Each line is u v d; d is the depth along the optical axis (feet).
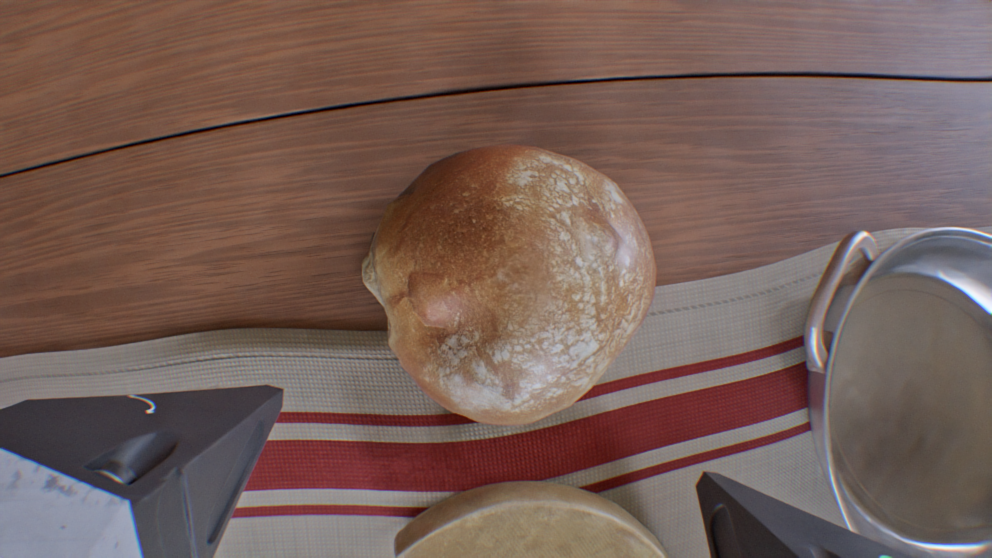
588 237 0.576
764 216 0.785
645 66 0.781
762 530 0.311
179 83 0.753
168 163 0.751
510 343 0.562
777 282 0.779
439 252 0.579
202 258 0.751
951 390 0.784
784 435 0.777
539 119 0.774
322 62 0.762
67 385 0.732
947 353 0.784
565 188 0.603
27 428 0.214
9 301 0.735
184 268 0.750
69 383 0.733
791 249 0.786
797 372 0.778
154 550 0.210
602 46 0.778
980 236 0.662
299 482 0.746
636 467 0.766
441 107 0.768
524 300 0.554
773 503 0.355
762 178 0.786
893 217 0.796
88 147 0.745
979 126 0.810
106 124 0.747
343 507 0.749
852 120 0.796
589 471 0.763
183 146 0.753
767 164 0.787
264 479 0.744
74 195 0.744
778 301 0.778
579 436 0.763
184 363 0.742
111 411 0.268
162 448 0.256
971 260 0.728
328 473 0.748
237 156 0.756
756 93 0.788
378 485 0.751
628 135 0.779
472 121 0.770
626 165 0.778
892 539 0.762
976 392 0.787
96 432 0.238
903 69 0.802
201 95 0.754
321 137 0.761
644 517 0.767
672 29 0.784
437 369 0.609
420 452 0.754
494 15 0.773
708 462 0.771
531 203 0.578
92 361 0.735
